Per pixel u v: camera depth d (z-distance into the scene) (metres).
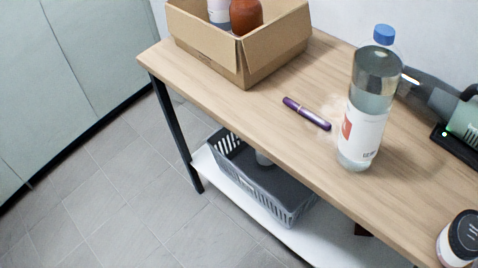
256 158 1.231
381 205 0.555
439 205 0.535
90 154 1.735
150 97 1.969
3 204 1.502
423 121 0.664
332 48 0.845
